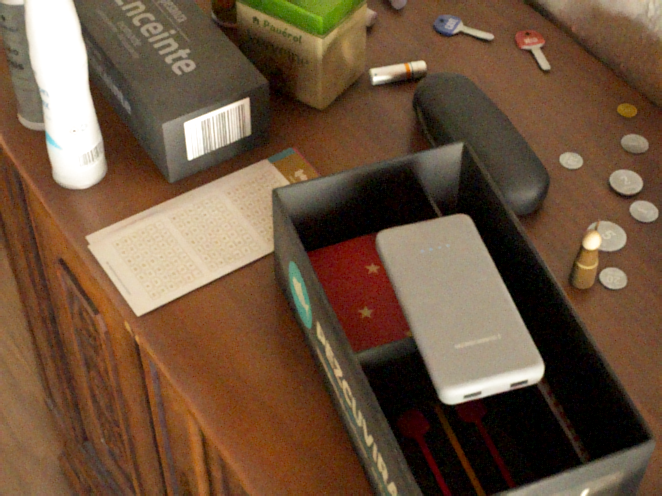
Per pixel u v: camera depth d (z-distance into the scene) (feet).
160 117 3.056
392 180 2.890
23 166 3.247
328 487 2.586
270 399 2.740
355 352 2.495
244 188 3.183
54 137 3.066
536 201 3.080
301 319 2.817
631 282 2.985
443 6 3.742
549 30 3.669
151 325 2.881
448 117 3.200
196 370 2.793
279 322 2.891
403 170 2.879
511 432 2.658
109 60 3.229
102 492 6.150
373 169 2.839
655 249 3.060
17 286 5.779
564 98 3.453
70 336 4.989
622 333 2.875
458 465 2.606
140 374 4.140
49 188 3.189
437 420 2.686
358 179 2.845
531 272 2.691
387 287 2.824
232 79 3.158
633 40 3.513
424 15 3.709
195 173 3.230
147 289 2.947
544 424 2.458
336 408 2.703
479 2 3.760
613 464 2.312
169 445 4.177
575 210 3.151
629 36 3.520
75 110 3.010
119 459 5.184
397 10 3.725
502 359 2.419
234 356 2.821
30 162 3.256
